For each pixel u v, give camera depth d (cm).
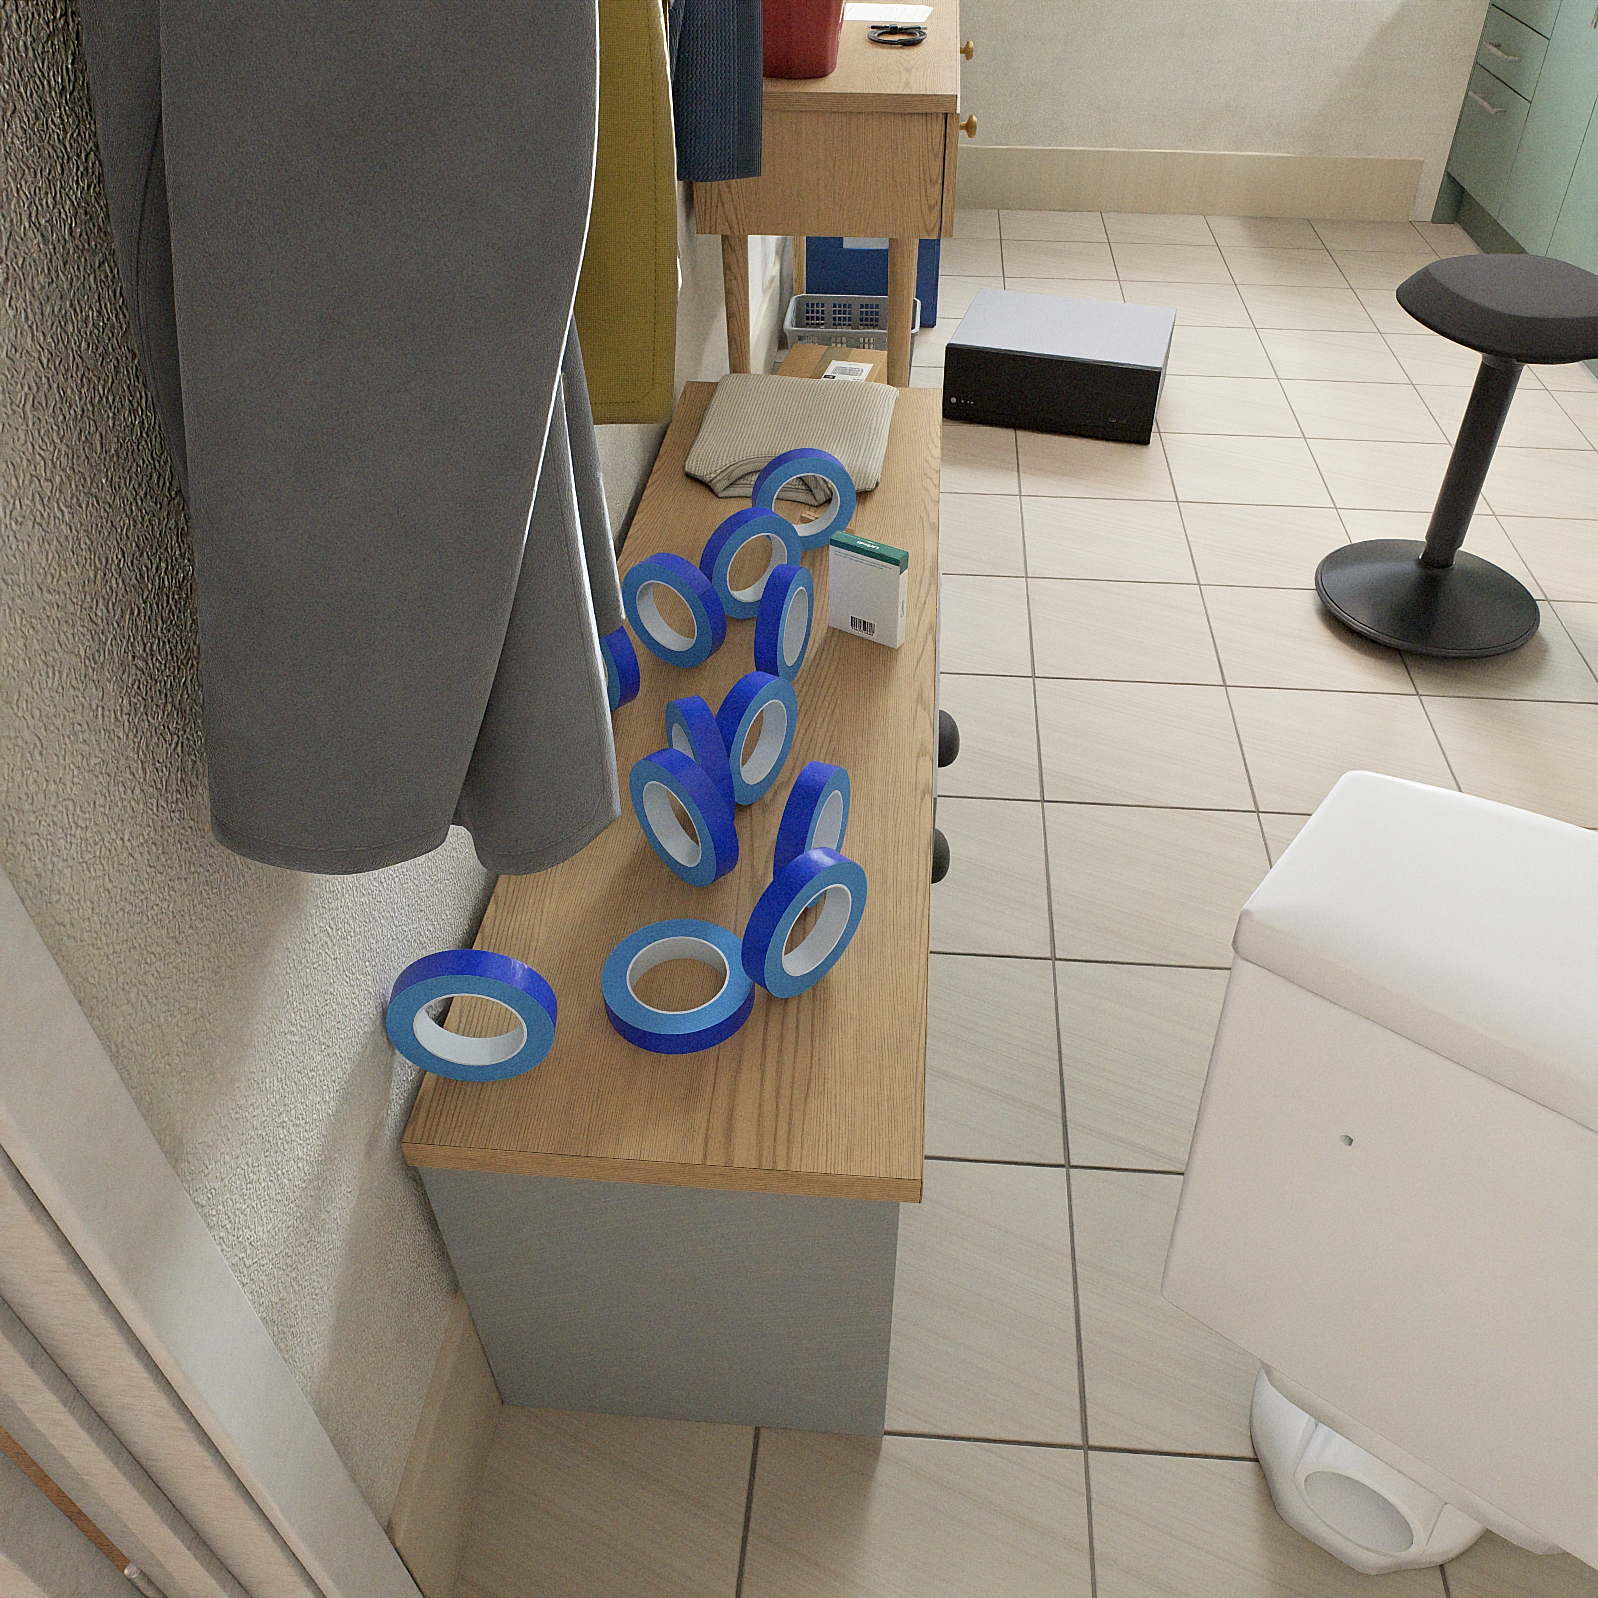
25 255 52.2
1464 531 212.7
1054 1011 160.2
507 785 72.6
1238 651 217.4
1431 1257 70.1
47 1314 62.0
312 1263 84.4
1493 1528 82.4
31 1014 53.3
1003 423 279.8
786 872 98.6
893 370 210.3
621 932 110.3
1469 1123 63.7
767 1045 101.2
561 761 73.8
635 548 157.6
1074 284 345.4
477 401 58.3
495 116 52.4
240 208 49.2
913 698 134.6
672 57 122.5
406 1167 100.6
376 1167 94.6
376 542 58.5
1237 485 260.9
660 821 115.1
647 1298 108.2
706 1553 114.2
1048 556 240.6
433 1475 105.5
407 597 60.7
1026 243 370.1
